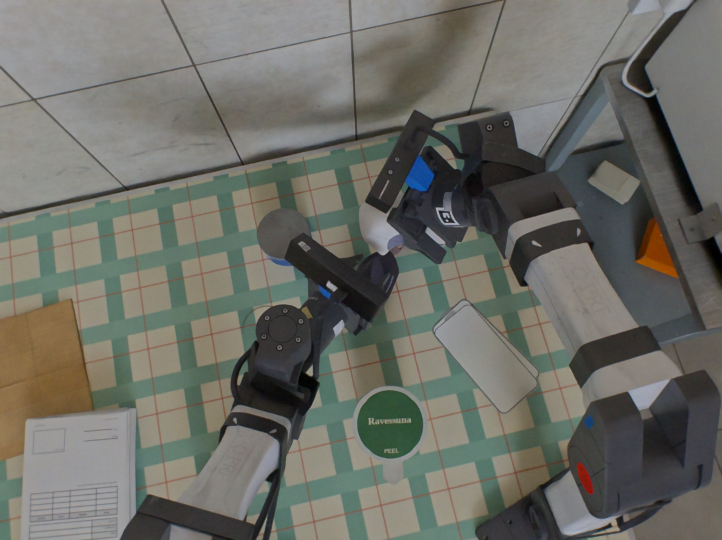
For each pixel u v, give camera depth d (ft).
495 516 2.634
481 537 2.600
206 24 2.117
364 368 2.842
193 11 2.042
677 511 4.876
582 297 1.551
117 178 3.040
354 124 3.064
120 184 3.109
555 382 2.803
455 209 2.169
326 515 2.673
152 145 2.812
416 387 2.812
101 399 2.833
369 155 3.136
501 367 2.823
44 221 3.082
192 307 2.942
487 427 2.757
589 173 4.064
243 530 1.470
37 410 2.813
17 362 2.876
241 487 1.647
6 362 2.878
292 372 2.057
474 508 2.666
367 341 2.876
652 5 2.528
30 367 2.868
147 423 2.799
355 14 2.249
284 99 2.692
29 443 2.685
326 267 2.035
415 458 2.728
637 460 1.401
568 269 1.608
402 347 2.864
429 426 2.764
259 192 3.095
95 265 3.011
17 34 1.963
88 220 3.077
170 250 3.023
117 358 2.883
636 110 2.949
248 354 2.125
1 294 2.983
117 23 2.017
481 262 2.967
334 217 3.049
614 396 1.375
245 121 2.796
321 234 3.026
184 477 2.730
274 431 1.913
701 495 4.904
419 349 2.860
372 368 2.841
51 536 2.582
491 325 2.878
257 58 2.366
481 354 2.842
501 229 1.817
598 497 1.496
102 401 2.831
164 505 1.491
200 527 1.453
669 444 1.484
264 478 1.894
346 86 2.706
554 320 1.662
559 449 2.723
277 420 1.972
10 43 1.993
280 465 1.939
